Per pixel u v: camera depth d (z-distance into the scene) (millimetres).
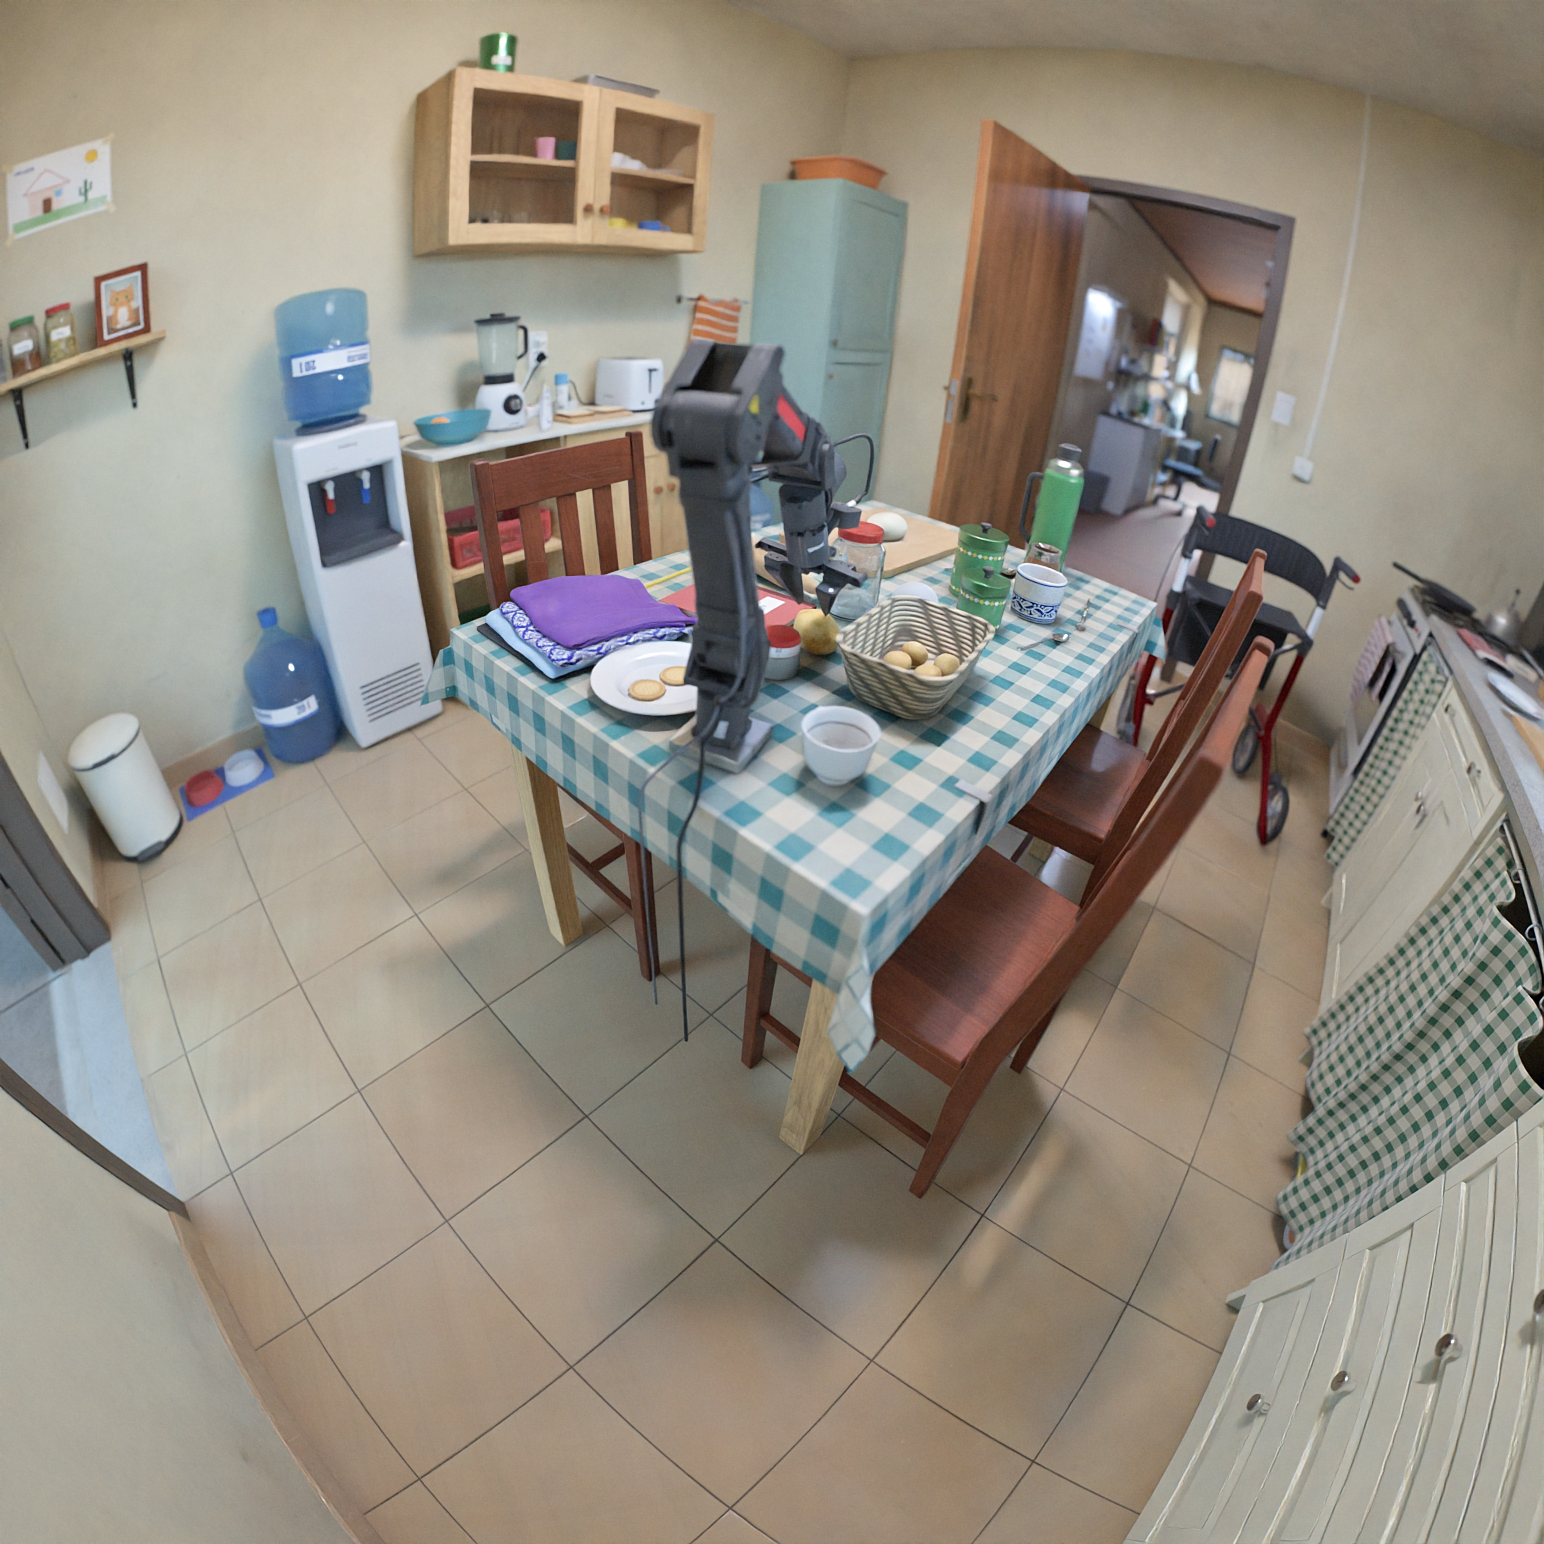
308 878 1488
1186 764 793
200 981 1181
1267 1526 281
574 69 1480
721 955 1462
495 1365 727
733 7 1650
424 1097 1098
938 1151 926
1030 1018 688
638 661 930
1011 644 1102
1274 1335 588
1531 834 604
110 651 1363
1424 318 1343
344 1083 1083
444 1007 1268
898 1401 738
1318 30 815
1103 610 1288
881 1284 906
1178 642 2012
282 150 1050
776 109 2109
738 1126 1141
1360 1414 319
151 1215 646
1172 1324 795
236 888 1418
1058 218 1894
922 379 2873
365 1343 700
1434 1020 723
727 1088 1203
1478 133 783
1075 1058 1277
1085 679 1027
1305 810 2039
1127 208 3637
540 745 915
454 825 1707
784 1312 862
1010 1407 715
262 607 1733
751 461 552
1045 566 1255
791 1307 870
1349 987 1124
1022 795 923
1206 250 4328
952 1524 557
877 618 971
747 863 694
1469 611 1507
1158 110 1571
